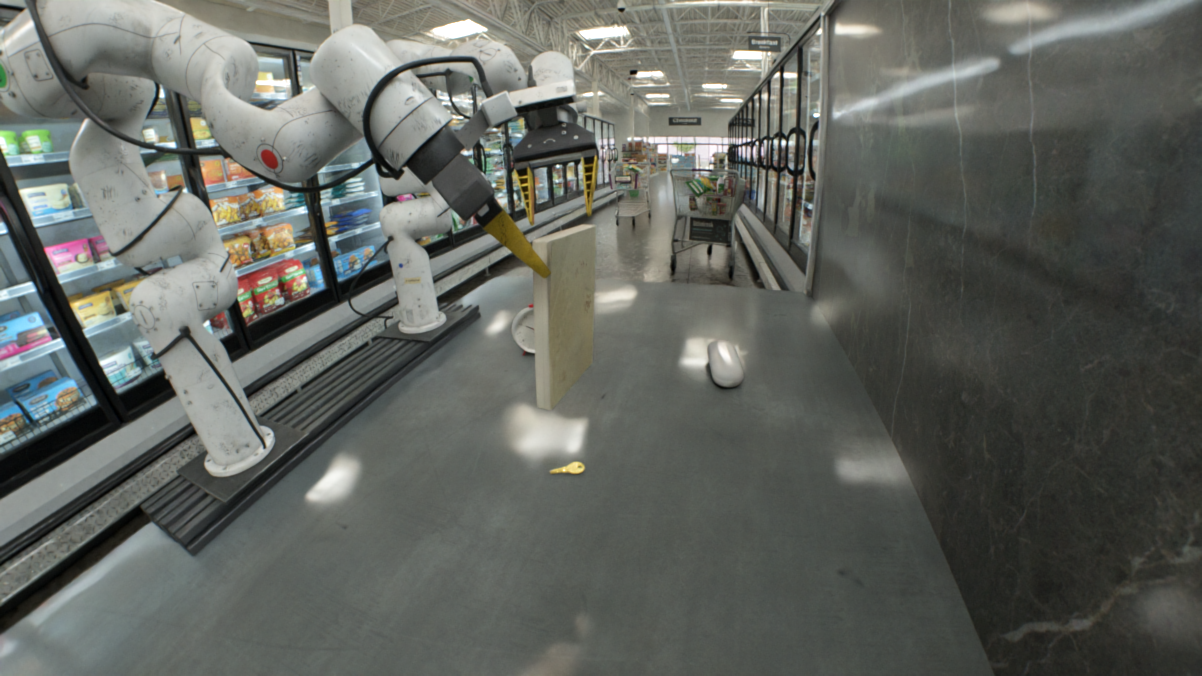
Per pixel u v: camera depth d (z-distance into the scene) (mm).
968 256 395
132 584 342
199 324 435
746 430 645
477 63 322
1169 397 153
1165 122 149
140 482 1210
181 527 399
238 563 400
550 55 569
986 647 268
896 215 603
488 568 432
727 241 4048
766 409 694
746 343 934
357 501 522
